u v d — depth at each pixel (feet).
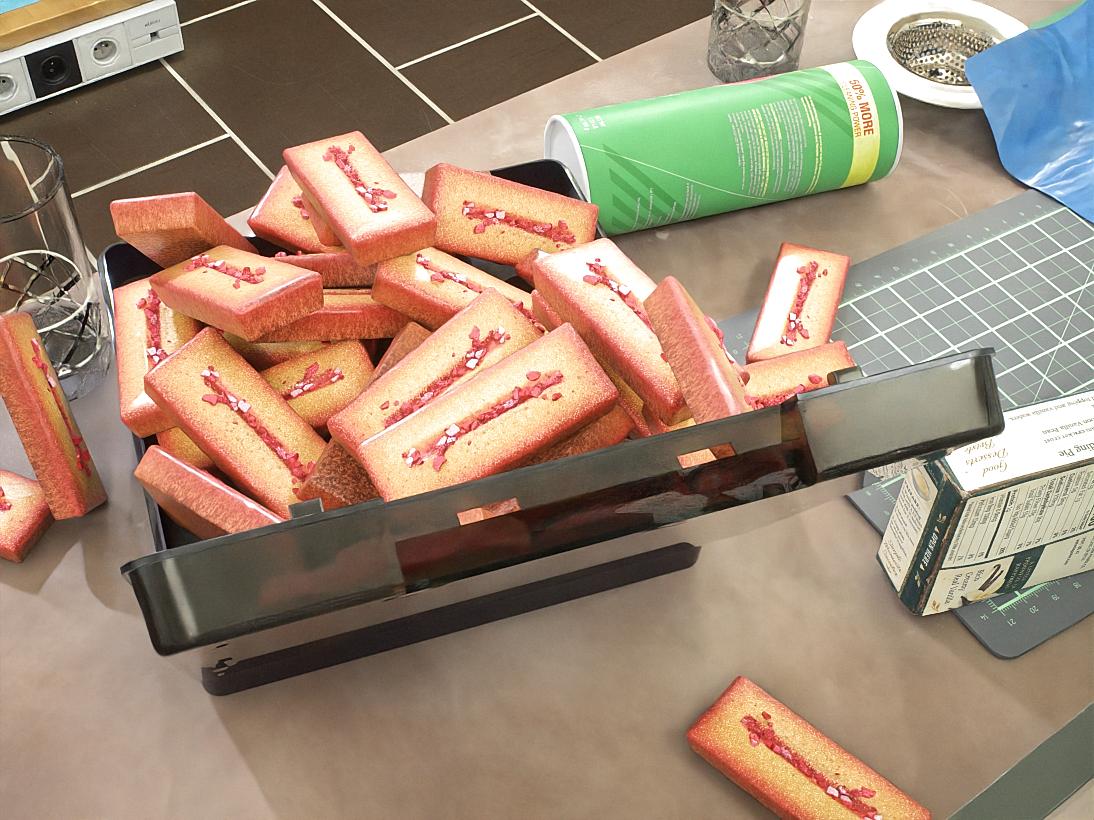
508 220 2.026
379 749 1.823
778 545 2.058
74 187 7.062
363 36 8.001
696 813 1.778
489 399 1.644
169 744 1.819
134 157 7.231
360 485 1.720
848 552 2.053
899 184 2.612
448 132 2.675
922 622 1.977
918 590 1.926
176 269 1.878
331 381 1.867
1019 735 1.864
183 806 1.764
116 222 1.850
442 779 1.798
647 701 1.881
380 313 1.887
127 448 2.142
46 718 1.838
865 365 2.288
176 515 1.754
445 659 1.915
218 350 1.773
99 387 2.222
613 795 1.791
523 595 1.918
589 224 2.118
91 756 1.805
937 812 1.789
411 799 1.779
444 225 1.960
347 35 8.002
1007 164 2.628
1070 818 1.682
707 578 2.016
